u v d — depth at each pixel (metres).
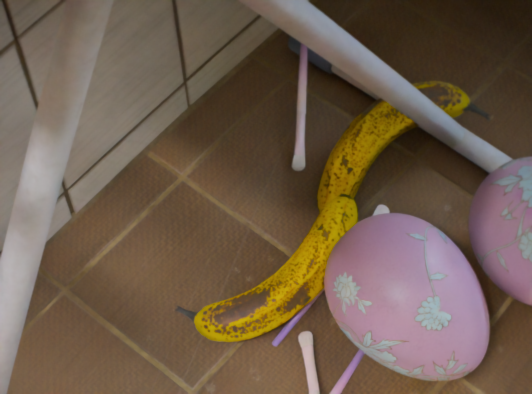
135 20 0.898
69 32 0.514
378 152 0.990
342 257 0.870
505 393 0.916
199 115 1.058
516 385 0.919
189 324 0.958
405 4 1.114
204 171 1.029
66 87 0.531
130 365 0.943
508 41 1.085
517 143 1.028
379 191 1.011
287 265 0.930
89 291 0.978
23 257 0.593
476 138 1.002
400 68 1.074
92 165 0.986
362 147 0.979
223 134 1.047
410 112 0.857
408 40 1.090
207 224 1.003
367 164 0.983
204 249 0.991
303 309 0.952
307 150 1.034
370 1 1.117
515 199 0.869
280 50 1.091
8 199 0.911
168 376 0.939
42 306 0.973
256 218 1.003
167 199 1.017
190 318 0.948
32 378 0.942
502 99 1.053
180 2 0.933
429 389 0.921
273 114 1.055
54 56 0.526
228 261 0.984
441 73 1.069
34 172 0.561
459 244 0.982
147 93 0.983
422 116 0.879
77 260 0.992
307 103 1.059
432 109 0.889
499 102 1.051
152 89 0.985
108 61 0.904
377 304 0.848
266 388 0.928
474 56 1.078
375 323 0.854
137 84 0.961
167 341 0.952
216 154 1.037
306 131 1.044
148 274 0.982
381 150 0.993
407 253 0.847
